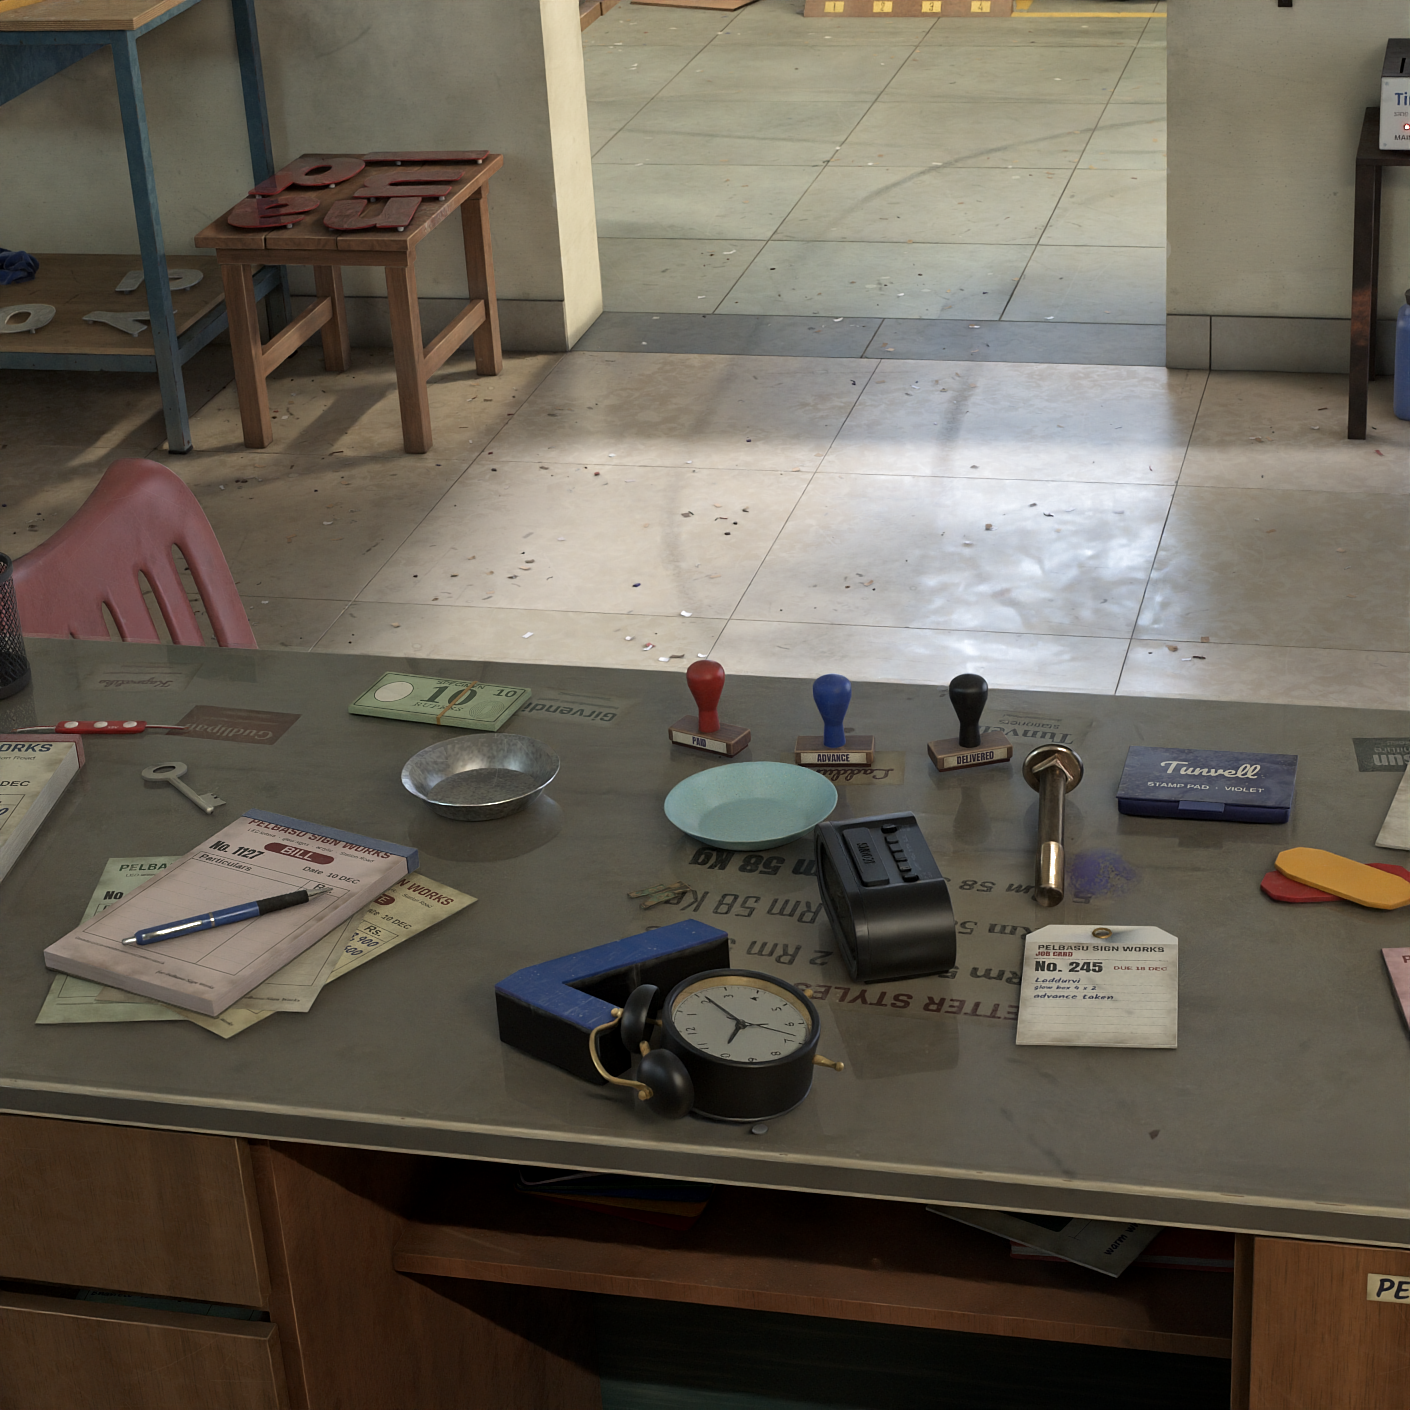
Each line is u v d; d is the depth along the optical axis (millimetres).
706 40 7847
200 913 1953
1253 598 4427
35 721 2281
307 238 5020
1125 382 5297
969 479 4923
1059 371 5369
